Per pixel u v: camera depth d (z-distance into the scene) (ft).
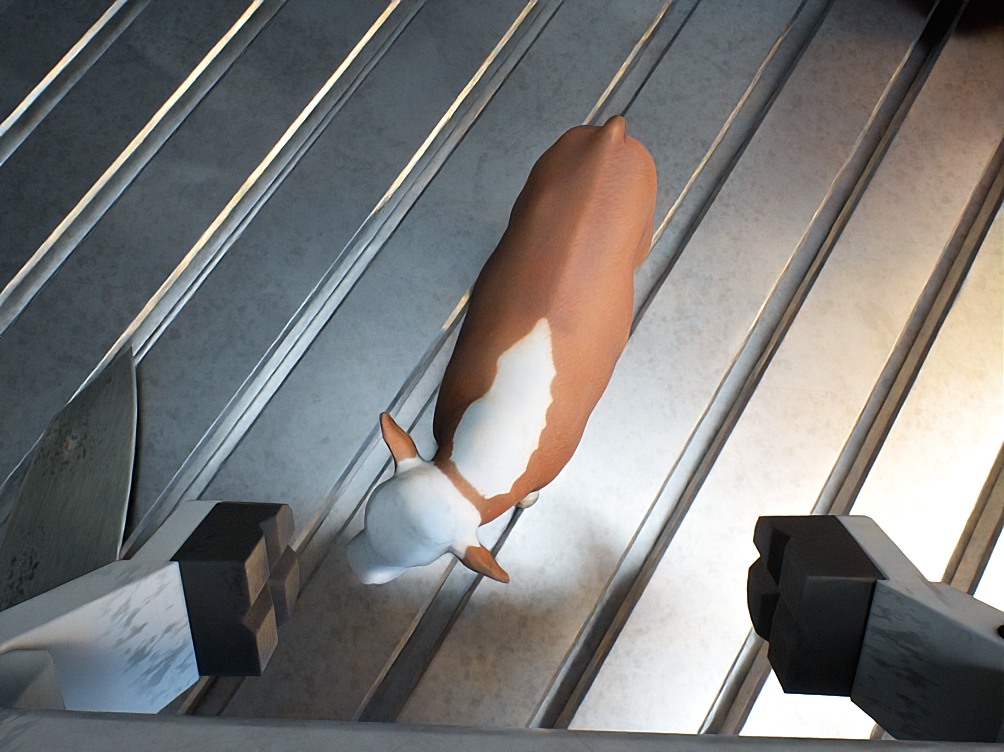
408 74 0.834
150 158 0.845
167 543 0.286
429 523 0.447
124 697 0.264
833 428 0.737
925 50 0.902
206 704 0.697
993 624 0.235
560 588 0.693
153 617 0.269
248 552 0.281
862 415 0.781
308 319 0.784
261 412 0.733
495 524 0.745
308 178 0.798
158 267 0.769
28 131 0.839
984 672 0.231
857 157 0.861
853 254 0.787
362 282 0.768
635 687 0.671
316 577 0.691
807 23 0.909
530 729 0.167
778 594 0.304
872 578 0.264
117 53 0.835
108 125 0.811
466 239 0.783
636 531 0.708
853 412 0.742
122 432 0.699
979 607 0.245
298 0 0.857
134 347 0.771
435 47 0.844
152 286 0.763
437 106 0.824
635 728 0.662
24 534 0.671
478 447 0.470
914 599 0.250
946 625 0.240
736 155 0.826
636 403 0.740
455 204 0.793
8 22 0.843
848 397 0.746
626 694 0.670
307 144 0.853
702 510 0.714
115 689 0.260
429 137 0.815
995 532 0.716
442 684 0.669
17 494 0.681
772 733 0.663
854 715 0.668
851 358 0.756
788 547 0.285
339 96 0.862
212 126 0.813
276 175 0.835
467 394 0.507
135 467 0.715
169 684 0.280
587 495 0.716
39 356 0.742
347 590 0.689
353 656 0.674
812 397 0.745
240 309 0.758
